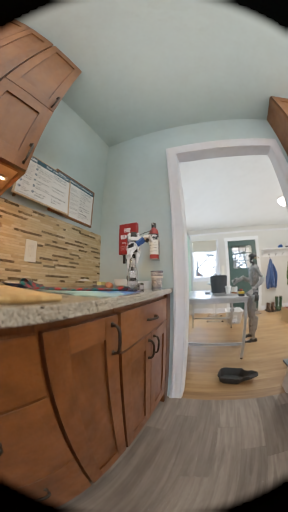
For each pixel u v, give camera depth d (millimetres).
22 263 763
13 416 133
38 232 874
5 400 139
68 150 1083
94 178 1411
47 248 936
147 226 1303
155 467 317
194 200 2989
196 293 2501
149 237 771
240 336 2193
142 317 694
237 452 300
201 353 1821
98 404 366
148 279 1238
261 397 718
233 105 940
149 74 755
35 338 245
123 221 1399
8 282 597
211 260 4644
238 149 1101
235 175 2061
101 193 1513
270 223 3856
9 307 195
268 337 1864
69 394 278
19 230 750
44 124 525
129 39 413
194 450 413
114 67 672
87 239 1301
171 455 400
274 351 1387
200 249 4722
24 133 448
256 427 440
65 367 294
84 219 1267
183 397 978
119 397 459
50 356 266
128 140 1545
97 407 358
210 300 1719
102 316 472
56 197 965
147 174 1377
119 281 1138
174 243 1176
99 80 783
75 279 1147
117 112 1161
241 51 347
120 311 564
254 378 1010
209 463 284
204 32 277
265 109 846
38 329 276
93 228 1390
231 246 4403
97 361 408
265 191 2334
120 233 1345
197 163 1918
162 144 1367
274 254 3819
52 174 943
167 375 1026
